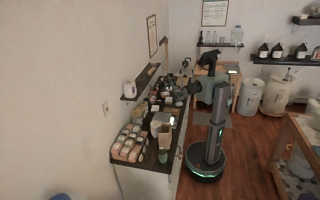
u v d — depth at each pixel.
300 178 1.994
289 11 2.831
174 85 2.112
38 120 0.835
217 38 3.309
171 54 3.694
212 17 3.139
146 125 1.913
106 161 1.499
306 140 1.568
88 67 1.161
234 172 2.370
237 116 3.368
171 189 1.626
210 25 3.215
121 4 1.520
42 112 0.853
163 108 2.167
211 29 3.254
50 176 0.933
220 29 3.216
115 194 1.726
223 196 2.109
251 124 3.155
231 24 3.131
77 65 1.059
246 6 2.938
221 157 2.271
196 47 3.491
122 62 1.632
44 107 0.861
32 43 0.774
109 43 1.386
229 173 2.361
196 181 2.292
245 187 2.187
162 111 2.115
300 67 3.216
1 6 0.647
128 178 1.655
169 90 2.466
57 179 0.982
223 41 3.310
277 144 2.085
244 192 2.135
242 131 3.018
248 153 2.621
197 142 2.513
